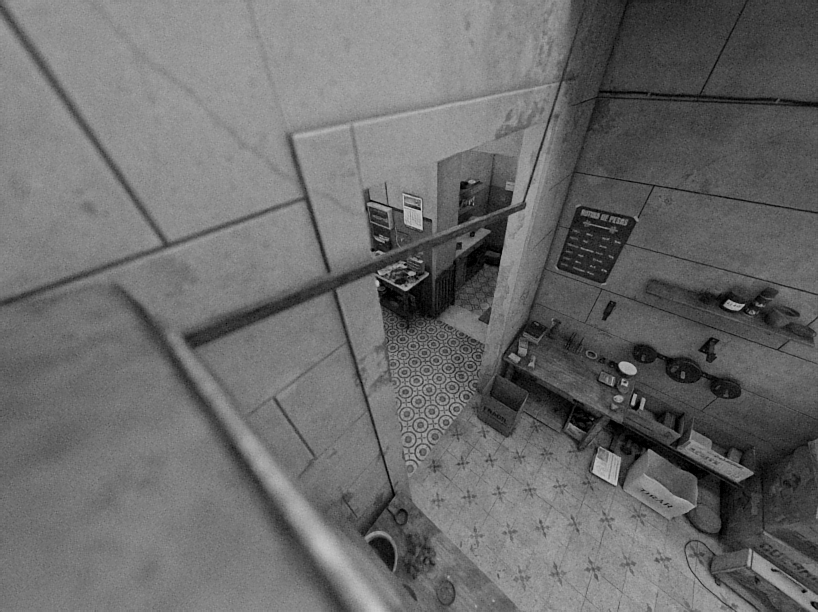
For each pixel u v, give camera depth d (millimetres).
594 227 2261
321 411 958
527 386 3362
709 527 2265
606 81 1783
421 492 2595
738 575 2106
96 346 296
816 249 1596
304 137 539
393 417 1395
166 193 435
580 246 2407
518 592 2097
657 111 1710
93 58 337
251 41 438
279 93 494
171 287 489
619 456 2783
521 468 2724
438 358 3743
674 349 2359
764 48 1373
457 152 922
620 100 1787
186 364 378
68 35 318
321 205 625
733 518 2251
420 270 3729
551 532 2355
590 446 2861
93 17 326
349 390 1036
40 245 363
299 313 721
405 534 1688
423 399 3300
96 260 407
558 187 2011
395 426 1461
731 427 2393
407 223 3609
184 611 149
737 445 2320
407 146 747
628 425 2595
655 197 1925
